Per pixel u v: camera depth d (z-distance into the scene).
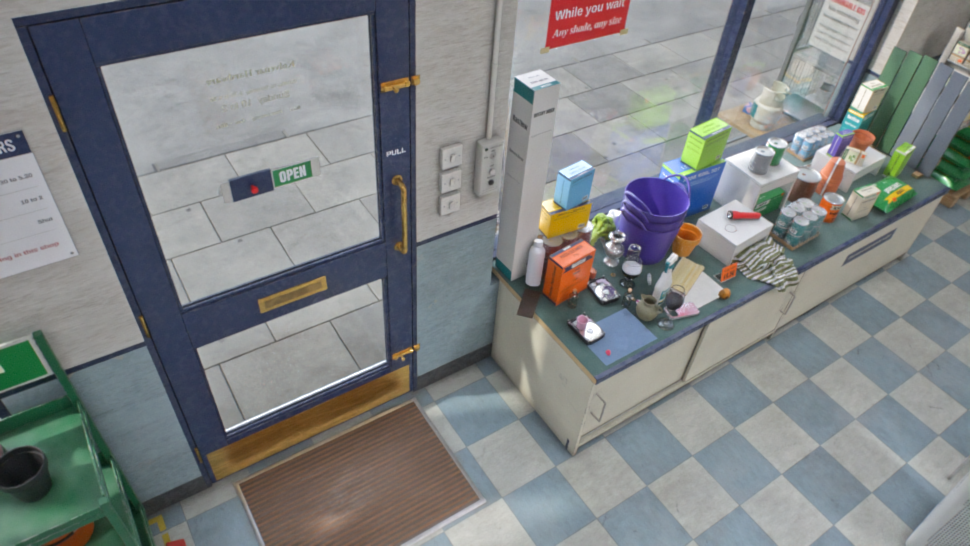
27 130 1.664
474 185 2.698
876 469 3.252
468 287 3.110
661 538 2.923
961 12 4.303
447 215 2.732
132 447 2.530
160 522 2.806
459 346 3.368
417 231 2.690
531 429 3.280
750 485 3.142
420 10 2.089
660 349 2.954
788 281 3.314
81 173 1.806
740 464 3.221
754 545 2.928
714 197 3.740
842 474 3.219
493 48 2.328
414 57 2.182
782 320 3.745
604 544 2.885
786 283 3.314
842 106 4.419
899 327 3.976
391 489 2.993
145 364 2.325
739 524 2.995
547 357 3.066
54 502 1.960
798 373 3.661
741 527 2.986
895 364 3.760
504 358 3.459
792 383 3.607
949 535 2.748
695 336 3.209
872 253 3.952
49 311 1.998
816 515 3.053
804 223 3.402
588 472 3.132
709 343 3.307
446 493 2.999
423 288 2.930
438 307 3.074
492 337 3.491
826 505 3.093
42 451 1.940
